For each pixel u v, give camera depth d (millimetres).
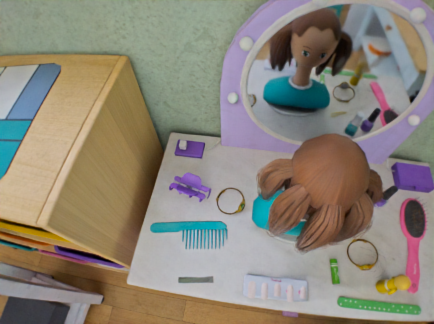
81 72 450
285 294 454
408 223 511
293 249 509
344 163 297
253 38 374
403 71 370
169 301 1019
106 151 440
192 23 413
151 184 690
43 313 776
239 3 372
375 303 449
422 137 552
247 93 473
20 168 351
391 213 538
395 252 496
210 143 643
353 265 489
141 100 557
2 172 347
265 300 465
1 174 345
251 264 498
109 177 462
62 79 443
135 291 1040
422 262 482
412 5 282
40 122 394
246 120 540
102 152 427
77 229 380
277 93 461
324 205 317
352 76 400
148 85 557
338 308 452
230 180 590
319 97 452
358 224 327
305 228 345
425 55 337
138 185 602
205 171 603
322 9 316
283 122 527
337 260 495
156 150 696
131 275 493
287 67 408
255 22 351
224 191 570
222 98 494
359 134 519
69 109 405
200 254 510
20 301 792
